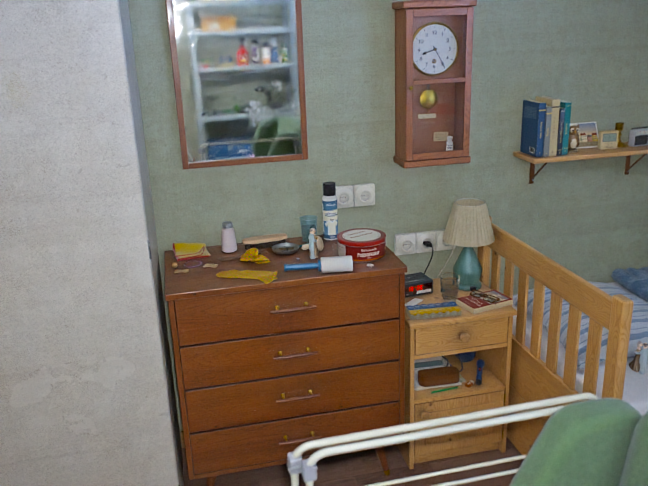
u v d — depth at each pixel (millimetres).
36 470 2058
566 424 1175
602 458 1182
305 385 2355
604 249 2989
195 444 2330
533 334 2459
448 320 2446
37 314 1914
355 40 2474
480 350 2801
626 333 1941
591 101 2758
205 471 2371
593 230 2947
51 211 1837
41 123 1765
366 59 2504
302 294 2248
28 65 1717
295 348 2303
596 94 2753
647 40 2730
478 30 2564
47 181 1812
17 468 2042
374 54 2505
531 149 2649
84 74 1752
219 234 2583
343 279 2251
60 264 1886
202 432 2327
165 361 2193
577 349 2199
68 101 1763
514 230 2860
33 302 1901
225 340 2254
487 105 2664
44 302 1908
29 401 1987
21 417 1996
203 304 2182
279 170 2559
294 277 2232
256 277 2236
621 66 2740
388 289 2313
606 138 2702
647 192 2949
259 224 2605
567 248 2945
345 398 2407
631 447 1172
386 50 2510
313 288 2250
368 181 2650
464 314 2481
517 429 2653
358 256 2333
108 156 1827
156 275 2208
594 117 2783
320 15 2420
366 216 2693
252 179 2546
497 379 2660
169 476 2166
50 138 1781
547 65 2668
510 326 2529
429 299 2620
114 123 1804
